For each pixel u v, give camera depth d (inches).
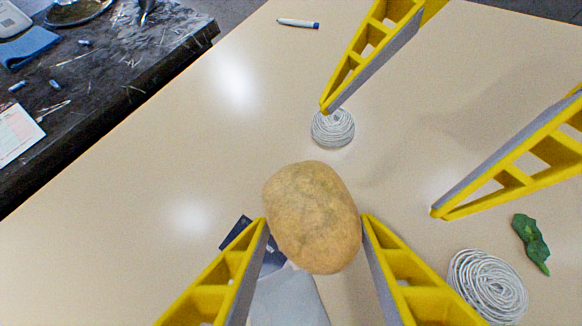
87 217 16.09
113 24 25.72
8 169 17.16
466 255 11.92
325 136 16.15
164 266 13.93
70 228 15.83
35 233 15.94
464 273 11.21
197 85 21.41
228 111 19.43
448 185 14.40
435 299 2.23
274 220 3.12
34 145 18.06
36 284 14.25
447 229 13.20
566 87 16.90
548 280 11.57
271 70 21.29
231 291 2.48
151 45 22.92
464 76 18.45
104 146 19.07
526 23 20.58
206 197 15.83
